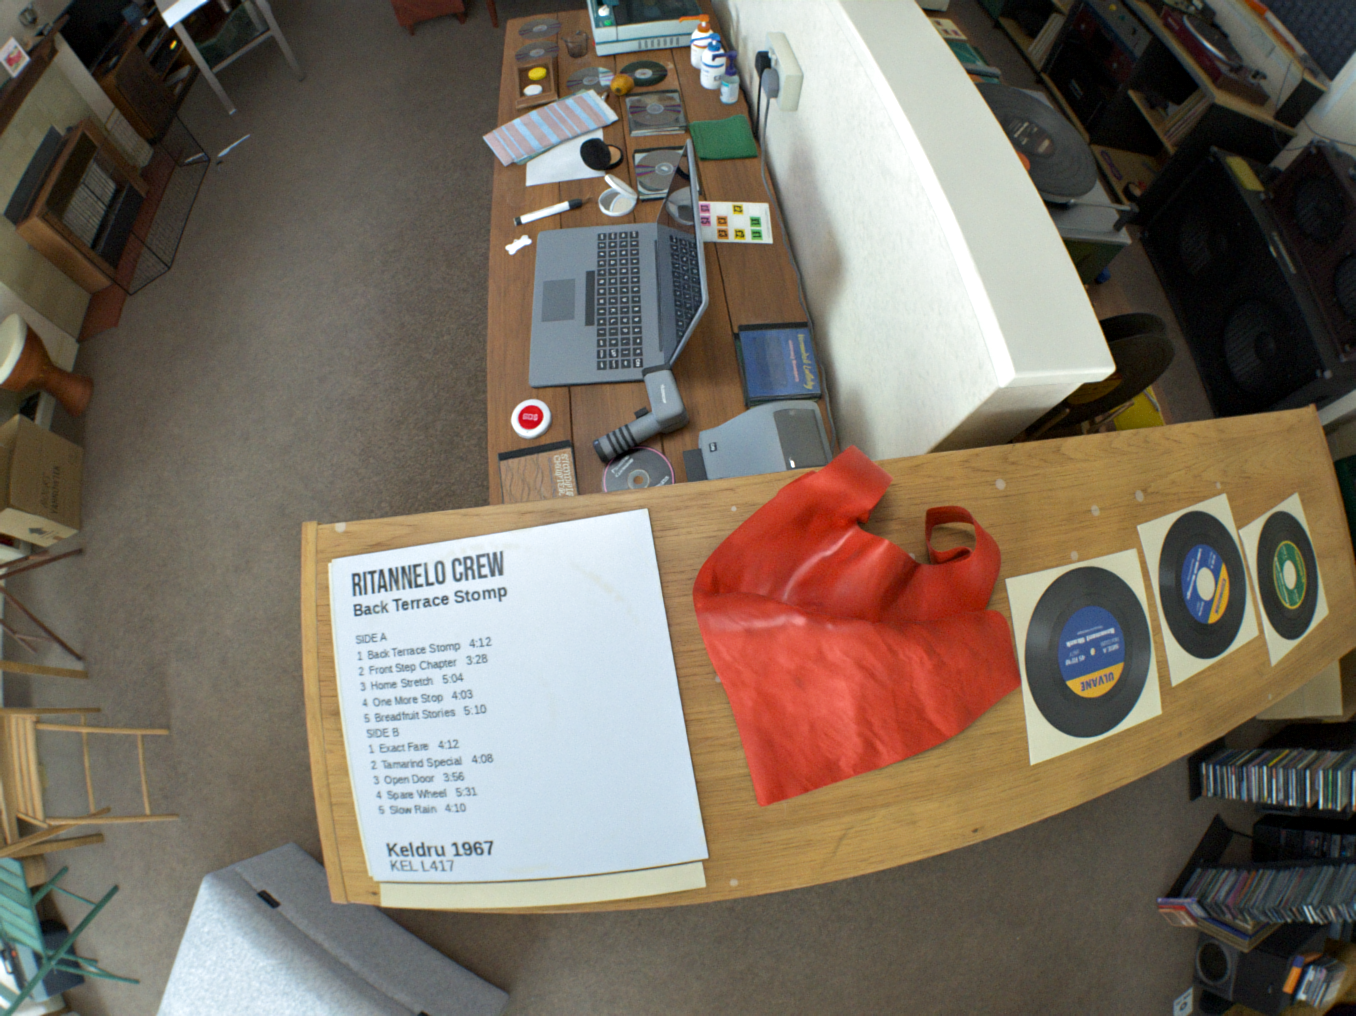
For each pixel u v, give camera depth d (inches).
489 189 82.96
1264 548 20.48
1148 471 21.88
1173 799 55.31
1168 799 55.40
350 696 19.74
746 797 18.84
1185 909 46.16
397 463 70.56
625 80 47.90
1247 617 19.63
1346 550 20.19
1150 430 22.45
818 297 41.50
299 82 96.19
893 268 28.15
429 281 78.23
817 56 31.44
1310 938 29.63
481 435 71.39
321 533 21.68
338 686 19.88
